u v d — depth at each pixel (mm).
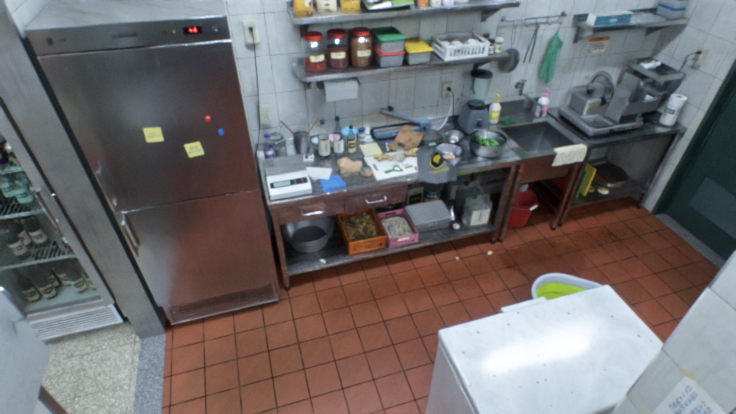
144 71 1919
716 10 3189
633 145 4100
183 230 2496
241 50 2712
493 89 3476
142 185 2249
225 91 2081
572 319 2065
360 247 3298
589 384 1815
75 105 1919
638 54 3711
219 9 1947
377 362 2830
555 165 3268
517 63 3289
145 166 2190
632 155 4131
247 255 2760
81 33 1764
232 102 2124
